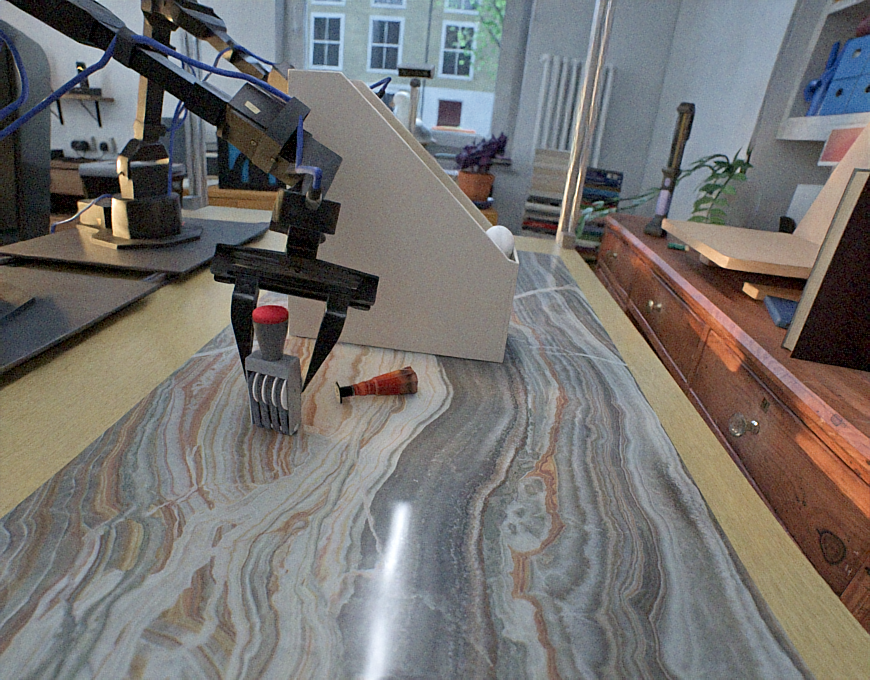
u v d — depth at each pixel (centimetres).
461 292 56.6
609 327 74.9
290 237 40.9
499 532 34.5
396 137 50.5
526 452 43.7
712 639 27.4
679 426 49.9
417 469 40.2
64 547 28.9
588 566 32.0
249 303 40.1
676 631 27.7
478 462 41.8
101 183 187.2
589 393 54.8
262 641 25.1
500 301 56.6
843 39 135.0
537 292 87.2
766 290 78.0
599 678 24.8
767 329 64.7
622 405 52.9
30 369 47.7
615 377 59.0
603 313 80.7
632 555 33.2
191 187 130.2
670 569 32.1
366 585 29.3
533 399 52.5
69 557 28.3
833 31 134.4
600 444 45.7
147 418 42.3
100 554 28.7
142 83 77.2
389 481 38.5
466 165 202.8
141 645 24.0
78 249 79.4
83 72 40.7
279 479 37.3
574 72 225.1
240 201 215.3
